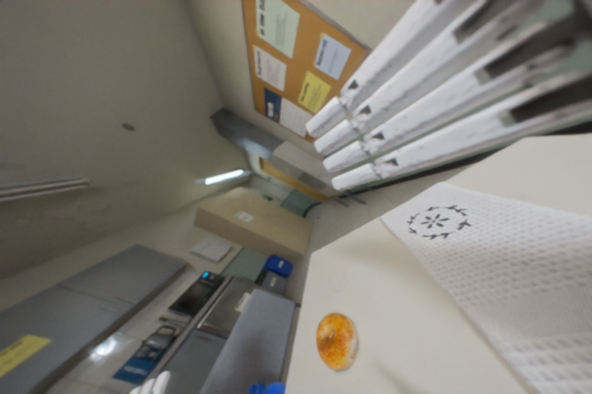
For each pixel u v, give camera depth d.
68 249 1.498
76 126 0.939
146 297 1.385
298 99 1.219
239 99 1.560
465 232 0.218
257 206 2.845
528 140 0.254
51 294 1.113
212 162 2.444
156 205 2.094
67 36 0.707
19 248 1.160
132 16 0.813
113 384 1.032
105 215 1.558
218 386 0.430
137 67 0.968
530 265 0.150
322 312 0.349
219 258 2.111
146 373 0.964
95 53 0.803
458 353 0.156
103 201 1.432
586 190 0.165
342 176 0.094
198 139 1.838
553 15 0.485
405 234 0.300
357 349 0.232
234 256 2.385
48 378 0.917
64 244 1.428
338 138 0.088
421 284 0.228
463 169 1.115
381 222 0.412
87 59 0.796
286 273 2.280
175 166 1.853
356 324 0.264
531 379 0.113
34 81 0.721
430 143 0.058
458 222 0.236
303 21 0.761
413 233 0.288
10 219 1.002
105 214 1.550
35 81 0.723
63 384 1.005
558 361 0.110
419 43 0.053
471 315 0.157
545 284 0.136
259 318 0.621
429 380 0.158
